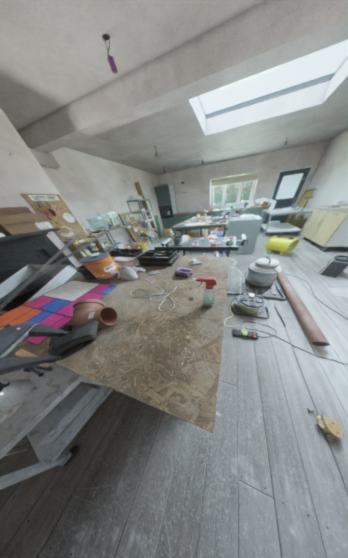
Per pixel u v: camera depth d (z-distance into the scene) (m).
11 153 1.232
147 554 0.469
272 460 0.610
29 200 1.375
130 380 0.397
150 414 0.786
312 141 3.442
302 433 0.669
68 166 2.433
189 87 1.194
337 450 0.616
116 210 3.570
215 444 0.666
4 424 0.454
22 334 0.272
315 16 0.848
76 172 2.566
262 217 4.432
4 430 0.441
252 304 1.298
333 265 1.717
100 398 0.732
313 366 0.917
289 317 1.296
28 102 1.390
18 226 1.223
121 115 1.447
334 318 1.236
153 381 0.388
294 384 0.842
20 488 0.611
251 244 2.676
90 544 0.492
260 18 0.895
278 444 0.647
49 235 1.578
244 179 4.574
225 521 0.504
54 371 0.595
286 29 0.898
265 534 0.478
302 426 0.689
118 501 0.560
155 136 2.337
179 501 0.547
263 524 0.493
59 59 1.044
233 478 0.580
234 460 0.620
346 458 0.595
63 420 0.618
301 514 0.502
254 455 0.626
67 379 0.560
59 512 0.552
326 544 0.455
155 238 4.923
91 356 0.476
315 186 3.844
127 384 0.388
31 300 0.855
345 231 2.214
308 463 0.594
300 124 2.493
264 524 0.493
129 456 0.660
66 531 0.517
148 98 1.281
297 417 0.718
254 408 0.765
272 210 3.631
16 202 1.303
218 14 0.893
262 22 0.902
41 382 0.560
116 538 0.497
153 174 4.886
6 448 0.411
